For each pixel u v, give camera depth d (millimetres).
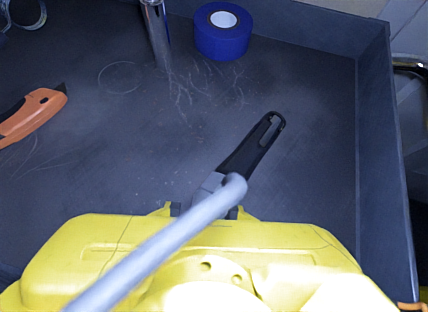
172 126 291
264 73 348
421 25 458
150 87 317
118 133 280
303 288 114
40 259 120
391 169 229
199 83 328
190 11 390
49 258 121
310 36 373
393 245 200
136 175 257
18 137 259
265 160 279
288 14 352
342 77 358
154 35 272
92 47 344
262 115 311
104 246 138
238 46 334
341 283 88
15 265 209
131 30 368
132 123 288
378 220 227
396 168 223
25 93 296
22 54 326
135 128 285
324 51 383
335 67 367
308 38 377
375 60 324
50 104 271
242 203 253
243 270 119
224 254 120
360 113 323
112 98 304
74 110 290
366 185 262
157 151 273
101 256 130
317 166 281
